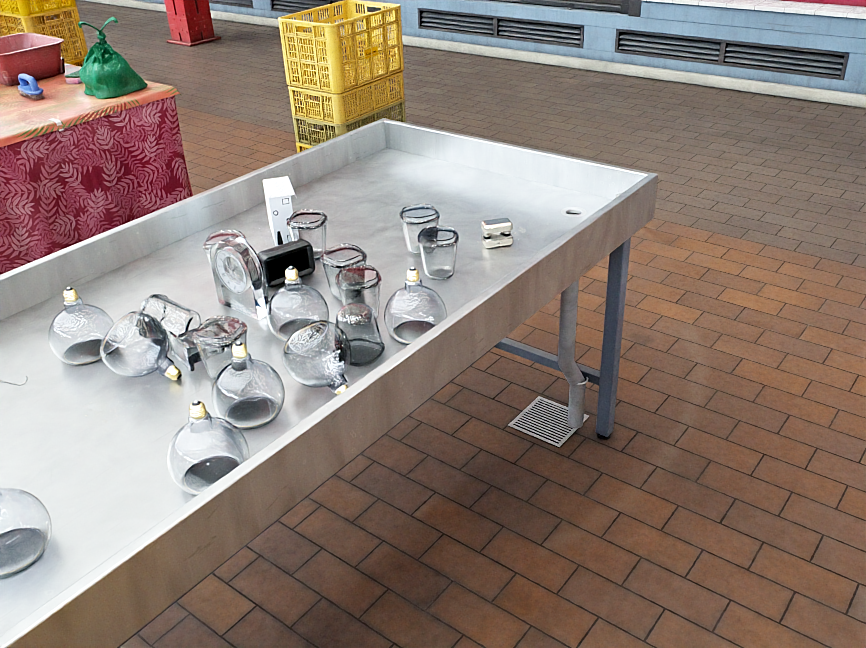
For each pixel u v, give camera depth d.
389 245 2.162
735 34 5.856
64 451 1.489
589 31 6.531
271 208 2.132
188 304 1.936
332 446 1.433
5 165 2.826
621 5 6.336
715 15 5.880
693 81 6.129
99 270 2.079
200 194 2.272
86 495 1.386
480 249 2.119
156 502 1.364
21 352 1.785
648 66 6.356
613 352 2.506
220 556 1.285
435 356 1.616
